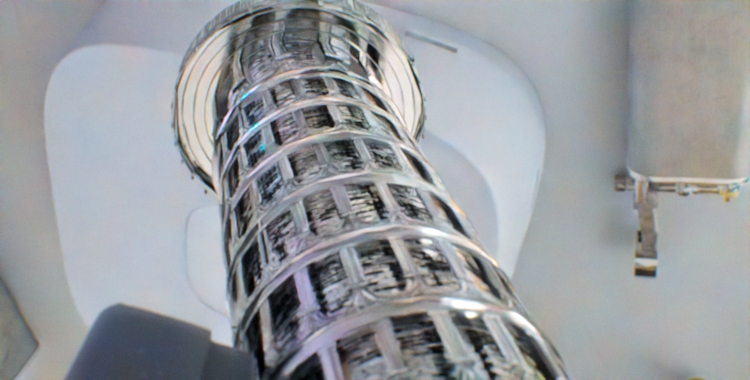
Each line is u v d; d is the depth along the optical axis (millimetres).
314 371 55
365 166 76
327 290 61
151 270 234
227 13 114
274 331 59
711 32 174
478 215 187
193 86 118
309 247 65
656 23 177
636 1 178
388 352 51
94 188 221
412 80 121
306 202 74
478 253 66
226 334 240
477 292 58
